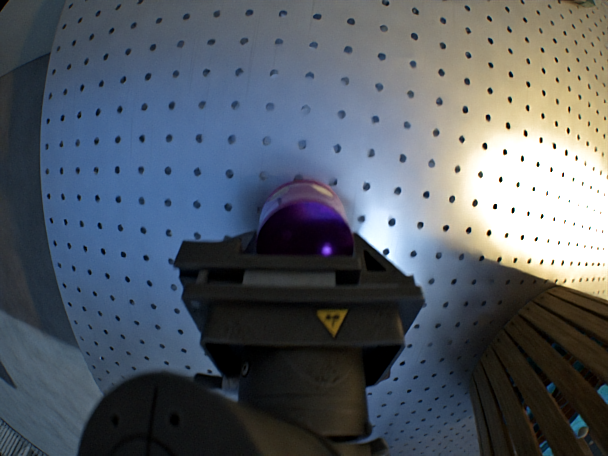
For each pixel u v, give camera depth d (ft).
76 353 3.799
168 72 0.572
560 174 0.705
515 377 0.672
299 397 0.292
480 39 0.566
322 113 0.634
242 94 0.608
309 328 0.353
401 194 0.707
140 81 0.570
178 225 0.703
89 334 0.818
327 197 0.583
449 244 0.761
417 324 0.865
